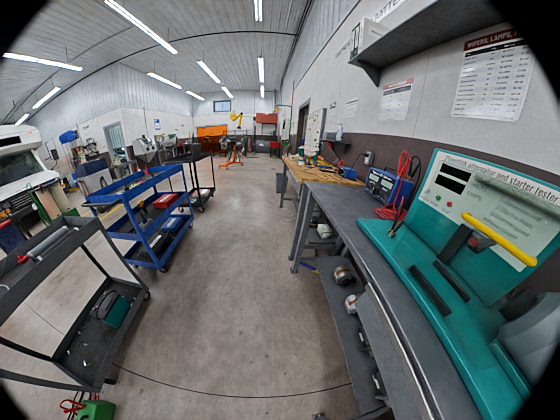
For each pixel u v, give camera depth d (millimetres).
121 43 1456
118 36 1201
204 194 2455
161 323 806
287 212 2385
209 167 5221
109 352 418
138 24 961
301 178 994
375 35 445
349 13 639
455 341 113
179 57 3059
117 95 2720
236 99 8069
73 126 2742
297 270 1383
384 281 279
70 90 1910
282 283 1253
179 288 1097
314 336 849
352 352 589
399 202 654
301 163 1413
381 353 224
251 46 3019
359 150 1144
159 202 1326
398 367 166
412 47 318
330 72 1393
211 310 979
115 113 3062
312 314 1000
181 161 1631
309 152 2472
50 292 590
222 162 6139
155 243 1257
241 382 581
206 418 378
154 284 1077
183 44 2422
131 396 350
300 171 1167
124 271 1111
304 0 1191
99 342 460
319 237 1522
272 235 1848
